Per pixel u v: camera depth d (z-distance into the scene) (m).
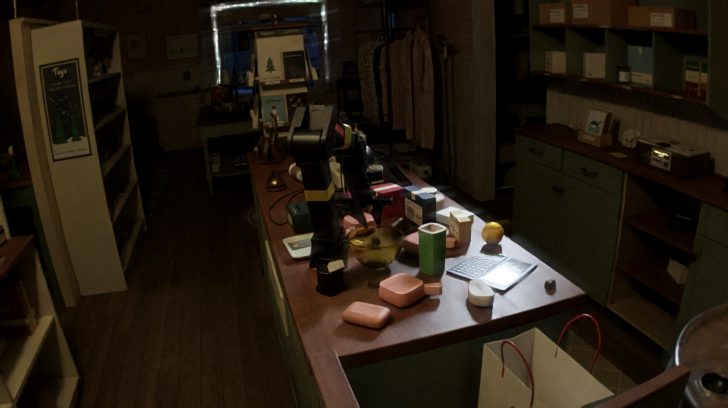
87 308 2.858
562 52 2.760
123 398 2.049
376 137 7.384
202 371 2.279
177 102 7.220
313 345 0.950
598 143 2.476
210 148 6.245
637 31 2.293
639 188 2.235
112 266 3.024
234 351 2.444
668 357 2.004
